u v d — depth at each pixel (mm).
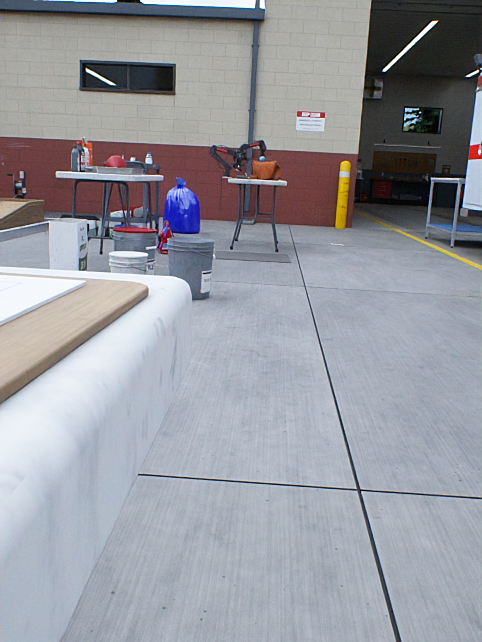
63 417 118
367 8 9926
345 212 10326
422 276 5510
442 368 2773
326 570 1297
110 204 10832
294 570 1292
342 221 10339
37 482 99
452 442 1978
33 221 8545
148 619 1127
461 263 6590
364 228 10743
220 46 10168
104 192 5709
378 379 2573
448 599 1224
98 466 131
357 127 10339
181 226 8134
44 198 10868
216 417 2084
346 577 1277
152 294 231
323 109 10304
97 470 131
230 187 10663
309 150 10461
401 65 20837
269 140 10458
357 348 3032
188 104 10396
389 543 1406
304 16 10001
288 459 1801
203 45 10178
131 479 167
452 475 1752
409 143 22917
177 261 3921
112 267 4004
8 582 86
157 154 10603
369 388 2455
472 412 2251
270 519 1480
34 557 96
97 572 1252
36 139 10650
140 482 1623
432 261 6627
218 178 10640
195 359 2717
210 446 1860
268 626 1126
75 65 10349
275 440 1926
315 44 10087
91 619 1119
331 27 10017
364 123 22843
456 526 1490
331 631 1121
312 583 1253
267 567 1297
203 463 1749
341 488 1650
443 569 1319
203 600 1186
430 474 1752
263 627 1123
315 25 10023
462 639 1116
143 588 1211
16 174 10800
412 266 6141
